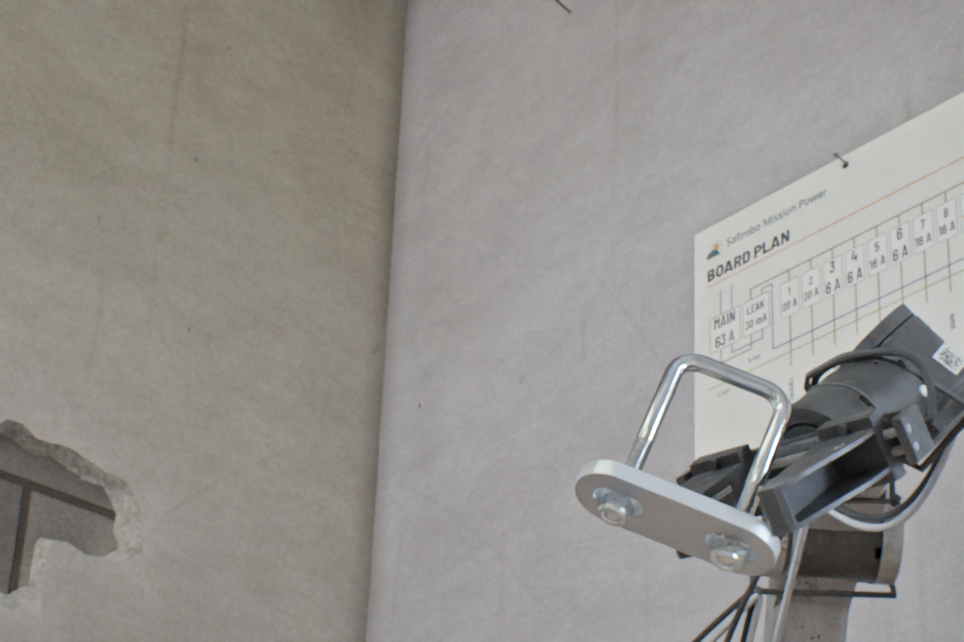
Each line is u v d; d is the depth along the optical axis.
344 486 2.828
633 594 2.454
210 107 2.900
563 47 2.880
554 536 2.580
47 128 2.732
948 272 2.271
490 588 2.633
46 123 2.734
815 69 2.523
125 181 2.777
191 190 2.835
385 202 3.032
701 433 2.453
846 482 1.356
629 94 2.751
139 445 2.662
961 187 2.297
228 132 2.904
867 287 2.346
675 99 2.683
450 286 2.885
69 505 2.596
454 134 2.992
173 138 2.845
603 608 2.481
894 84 2.423
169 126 2.848
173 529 2.651
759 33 2.612
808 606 1.767
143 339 2.715
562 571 2.550
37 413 2.590
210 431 2.730
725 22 2.664
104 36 2.832
